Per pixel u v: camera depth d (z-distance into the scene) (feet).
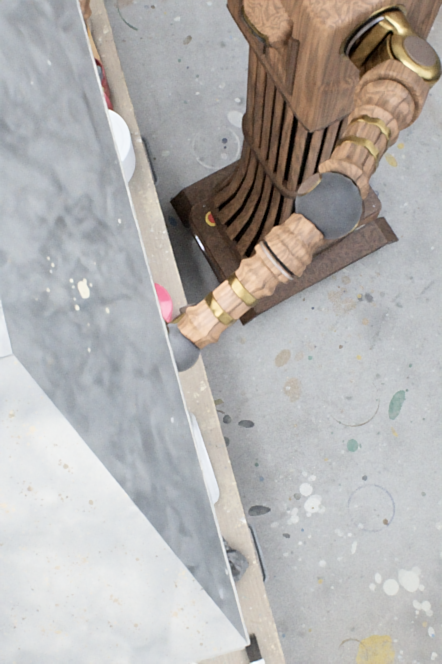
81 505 2.526
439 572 8.211
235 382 8.623
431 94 9.305
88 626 2.750
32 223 2.573
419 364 8.656
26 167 2.652
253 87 6.076
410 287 8.833
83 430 2.443
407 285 8.838
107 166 3.187
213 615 2.821
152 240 5.852
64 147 2.927
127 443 2.640
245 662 5.253
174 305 5.750
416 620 8.116
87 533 2.578
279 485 8.398
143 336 2.983
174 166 9.137
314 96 4.901
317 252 8.196
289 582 8.197
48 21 3.150
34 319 2.409
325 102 4.972
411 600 8.156
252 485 8.399
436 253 8.912
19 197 2.556
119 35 9.480
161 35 9.478
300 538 8.286
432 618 8.120
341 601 8.157
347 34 4.403
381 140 4.073
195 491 2.942
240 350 8.695
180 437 2.977
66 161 2.905
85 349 2.603
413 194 9.056
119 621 2.762
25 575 2.611
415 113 4.307
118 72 6.129
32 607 2.673
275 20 4.723
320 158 6.301
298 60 4.807
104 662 2.834
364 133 4.052
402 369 8.645
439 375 8.630
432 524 8.310
